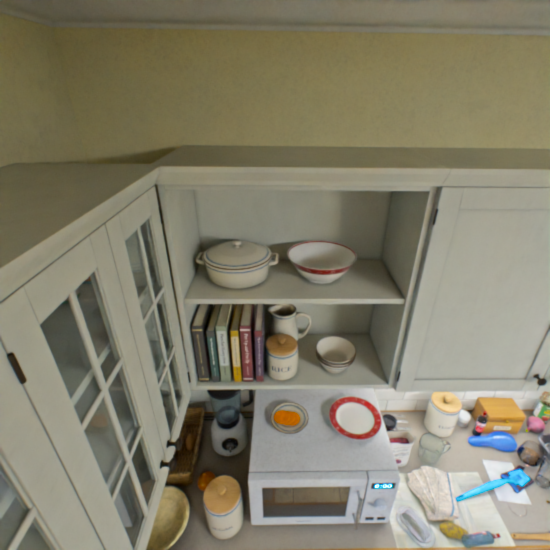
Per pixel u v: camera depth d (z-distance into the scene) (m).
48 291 0.470
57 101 1.002
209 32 0.991
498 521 1.325
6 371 0.398
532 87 1.075
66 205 0.543
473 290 1.055
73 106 1.076
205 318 1.198
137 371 0.766
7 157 0.818
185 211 1.099
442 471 1.487
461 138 1.145
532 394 1.738
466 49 1.023
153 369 0.864
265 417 1.374
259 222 1.267
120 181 0.687
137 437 0.771
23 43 0.869
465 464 1.527
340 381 1.274
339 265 1.246
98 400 0.604
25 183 0.664
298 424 1.330
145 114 1.091
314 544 1.251
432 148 1.138
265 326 1.498
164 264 0.946
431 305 1.070
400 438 1.496
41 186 0.645
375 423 1.336
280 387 1.258
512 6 0.941
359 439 1.270
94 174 0.740
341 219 1.267
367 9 0.941
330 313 1.471
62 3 0.922
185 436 1.626
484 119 1.118
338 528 1.298
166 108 1.084
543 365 1.202
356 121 1.113
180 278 1.044
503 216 0.941
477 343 1.158
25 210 0.519
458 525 1.311
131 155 1.150
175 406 1.053
